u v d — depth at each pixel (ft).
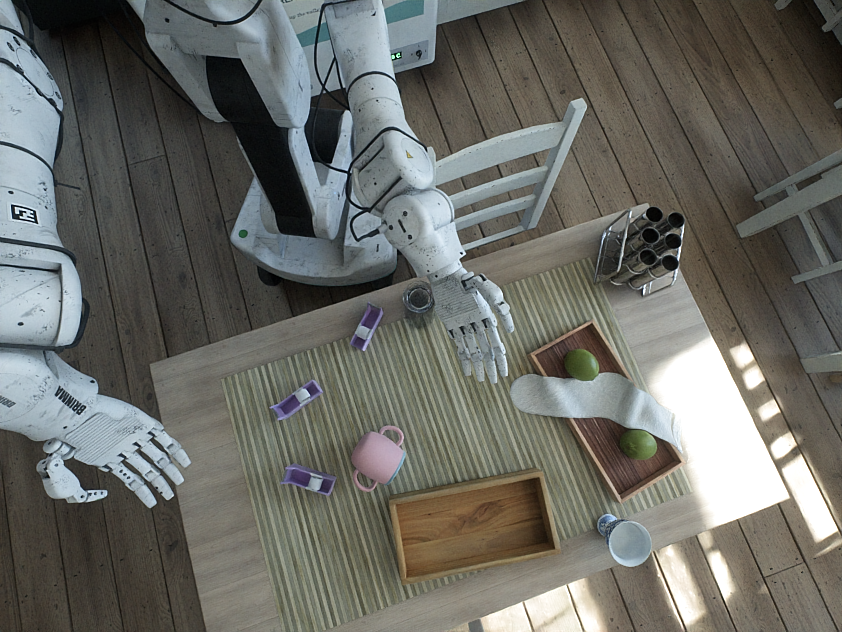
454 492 2.537
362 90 1.919
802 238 5.681
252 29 2.047
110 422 1.552
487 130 5.995
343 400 2.812
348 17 2.030
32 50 1.580
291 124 2.687
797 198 4.769
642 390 2.831
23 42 1.537
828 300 5.511
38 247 1.241
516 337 2.900
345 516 2.668
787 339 5.408
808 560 4.889
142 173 5.843
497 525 2.626
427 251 1.795
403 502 2.526
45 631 4.718
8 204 1.253
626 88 6.139
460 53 6.249
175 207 5.744
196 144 5.934
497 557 2.511
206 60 2.441
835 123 6.032
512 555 2.502
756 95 6.122
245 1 2.016
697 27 6.352
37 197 1.334
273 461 2.733
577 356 2.682
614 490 2.611
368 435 2.563
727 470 2.739
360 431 2.772
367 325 2.886
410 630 2.549
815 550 4.910
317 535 2.645
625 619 4.764
